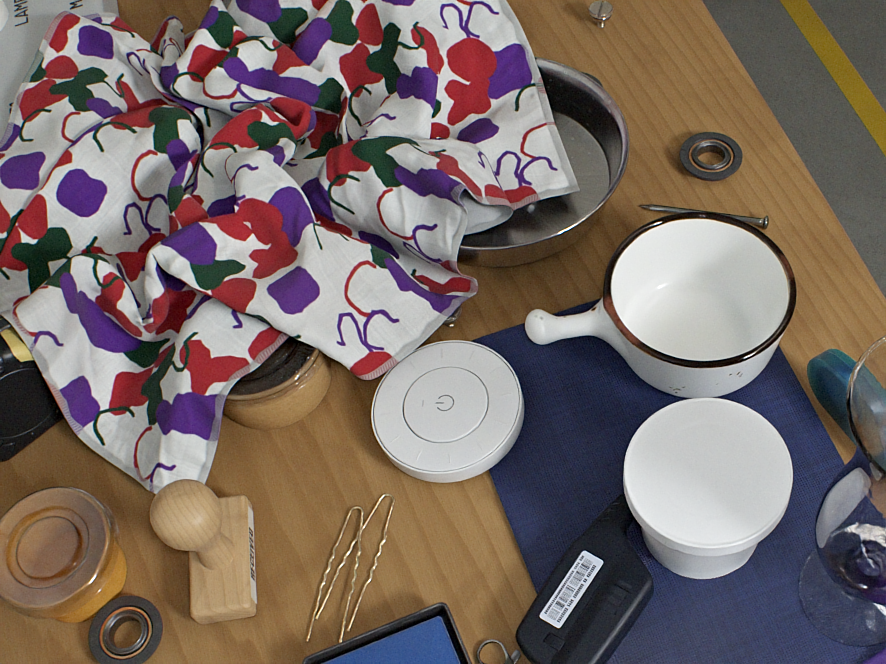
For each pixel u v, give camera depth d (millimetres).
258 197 556
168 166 614
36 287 601
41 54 630
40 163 584
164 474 545
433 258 590
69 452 567
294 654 518
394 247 613
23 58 643
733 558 517
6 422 542
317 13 633
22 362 524
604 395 584
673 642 521
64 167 580
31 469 562
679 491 492
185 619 525
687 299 606
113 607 519
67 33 633
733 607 529
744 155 669
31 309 524
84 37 636
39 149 589
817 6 2052
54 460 565
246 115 602
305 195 607
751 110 688
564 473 562
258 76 633
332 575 537
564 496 556
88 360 561
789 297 552
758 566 539
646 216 645
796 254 633
